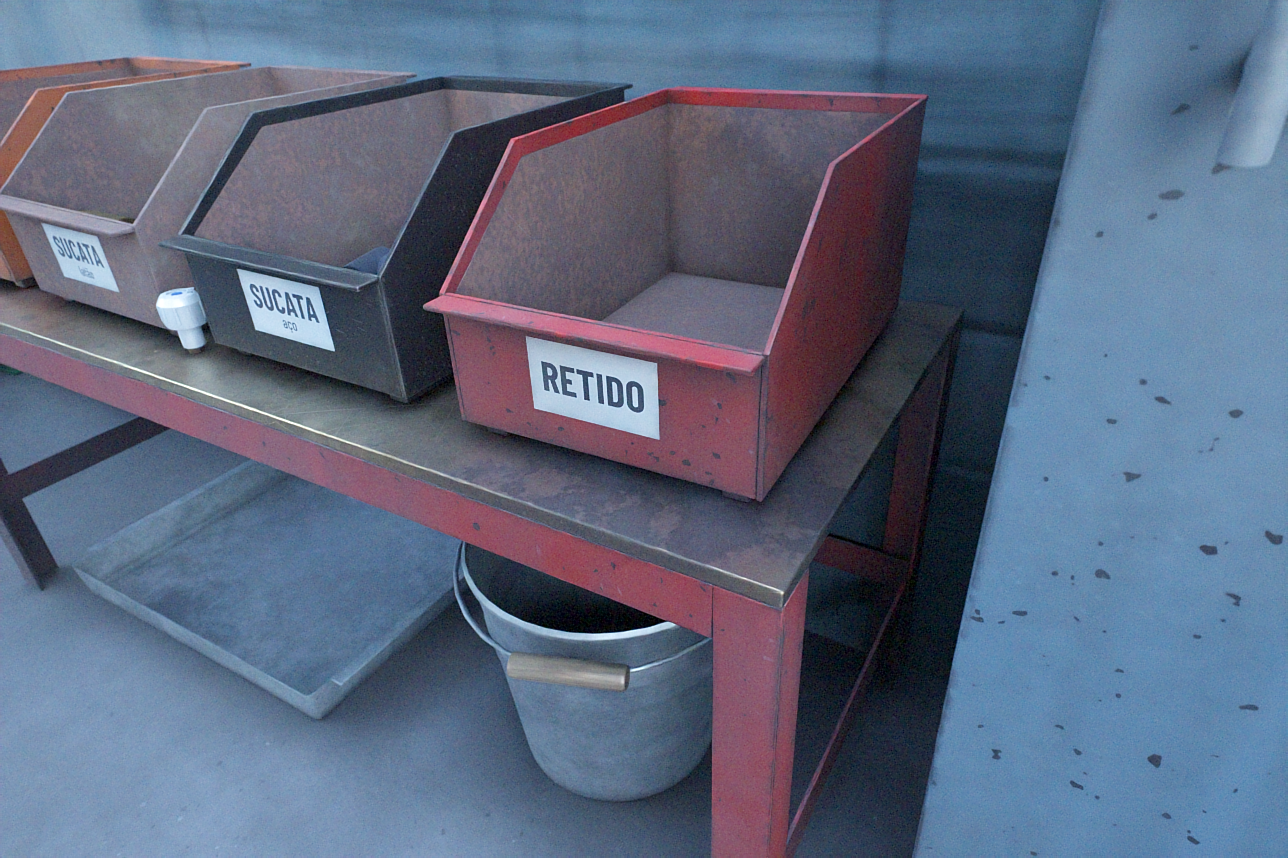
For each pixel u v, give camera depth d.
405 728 0.898
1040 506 0.341
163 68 1.042
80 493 1.329
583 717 0.728
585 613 0.956
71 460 1.146
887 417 0.558
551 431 0.515
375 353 0.575
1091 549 0.338
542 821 0.796
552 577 0.914
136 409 0.706
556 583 0.920
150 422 1.228
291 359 0.634
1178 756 0.362
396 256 0.543
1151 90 0.259
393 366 0.571
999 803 0.428
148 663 0.999
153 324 0.718
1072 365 0.308
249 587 1.109
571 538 0.479
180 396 0.653
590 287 0.656
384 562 1.143
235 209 0.666
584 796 0.813
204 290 0.652
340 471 0.580
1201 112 0.255
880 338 0.669
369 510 1.252
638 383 0.461
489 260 0.536
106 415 1.557
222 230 0.661
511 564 0.858
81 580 1.140
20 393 1.650
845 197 0.472
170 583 1.123
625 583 0.472
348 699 0.937
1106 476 0.321
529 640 0.682
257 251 0.592
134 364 0.679
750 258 0.733
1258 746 0.341
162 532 1.186
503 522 0.507
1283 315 0.268
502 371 0.512
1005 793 0.423
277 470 1.330
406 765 0.857
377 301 0.547
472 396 0.536
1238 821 0.362
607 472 0.512
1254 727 0.338
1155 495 0.315
